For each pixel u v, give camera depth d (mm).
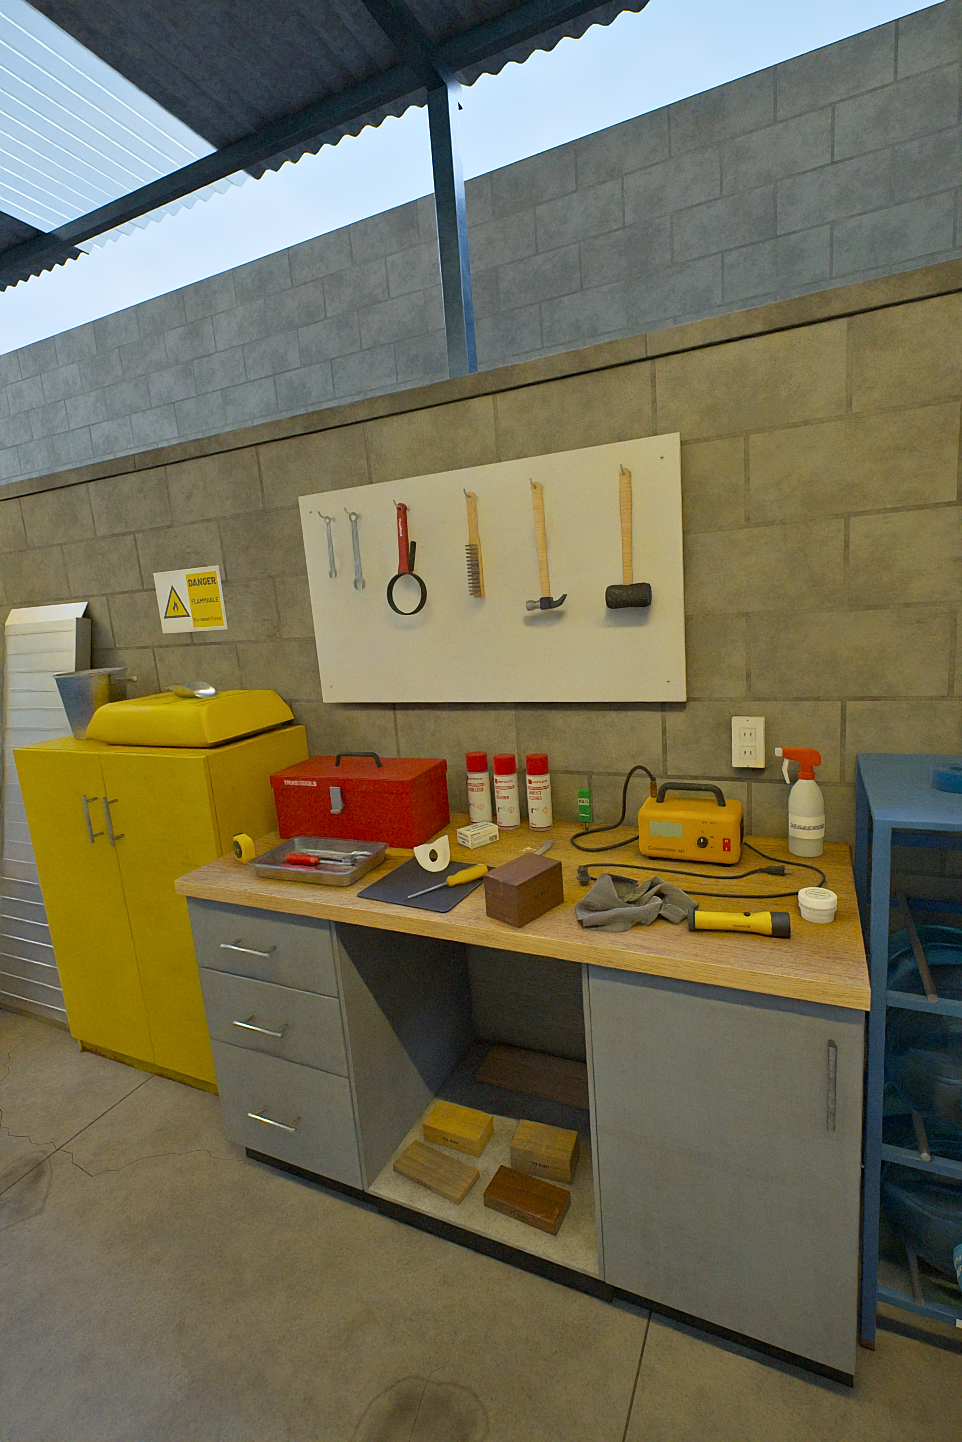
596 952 1211
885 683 1479
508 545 1753
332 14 1615
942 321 1319
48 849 2220
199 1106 2100
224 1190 1786
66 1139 2008
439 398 1774
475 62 1696
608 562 1653
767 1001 1116
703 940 1199
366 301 3486
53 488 2476
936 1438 1169
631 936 1232
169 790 1911
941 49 2381
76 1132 2033
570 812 1859
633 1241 1323
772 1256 1203
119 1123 2055
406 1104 1778
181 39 1659
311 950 1542
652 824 1531
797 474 1473
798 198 2637
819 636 1516
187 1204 1753
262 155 1979
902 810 1150
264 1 1557
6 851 2676
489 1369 1326
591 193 2944
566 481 1658
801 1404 1231
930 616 1421
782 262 2699
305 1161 1696
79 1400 1328
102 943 2194
